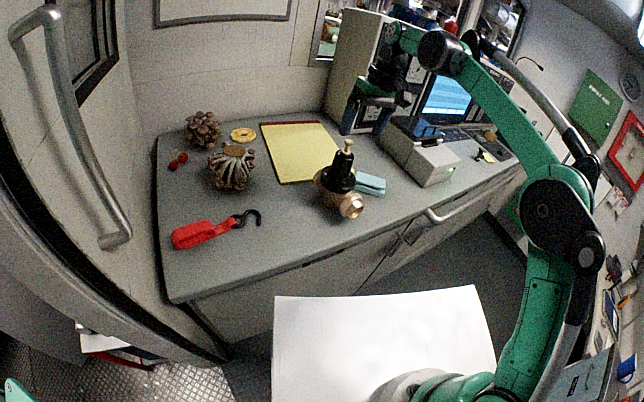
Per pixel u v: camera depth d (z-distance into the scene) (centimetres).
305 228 49.2
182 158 55.4
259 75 69.0
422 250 123.7
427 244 118.2
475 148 97.5
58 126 12.7
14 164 6.9
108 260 20.5
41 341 36.8
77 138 11.7
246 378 85.0
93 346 40.3
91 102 20.4
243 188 51.6
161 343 39.4
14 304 26.8
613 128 58.8
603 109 59.1
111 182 26.7
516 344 12.1
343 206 48.0
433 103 85.7
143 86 52.2
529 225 11.1
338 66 73.4
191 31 48.6
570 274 8.8
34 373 35.9
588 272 5.9
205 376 81.4
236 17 50.8
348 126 37.7
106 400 53.7
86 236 16.7
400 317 38.0
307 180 59.0
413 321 37.6
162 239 41.0
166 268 37.2
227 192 52.6
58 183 12.7
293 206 52.9
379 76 30.8
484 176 80.0
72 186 15.3
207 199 50.1
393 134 70.6
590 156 9.4
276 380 28.2
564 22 63.7
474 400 13.8
